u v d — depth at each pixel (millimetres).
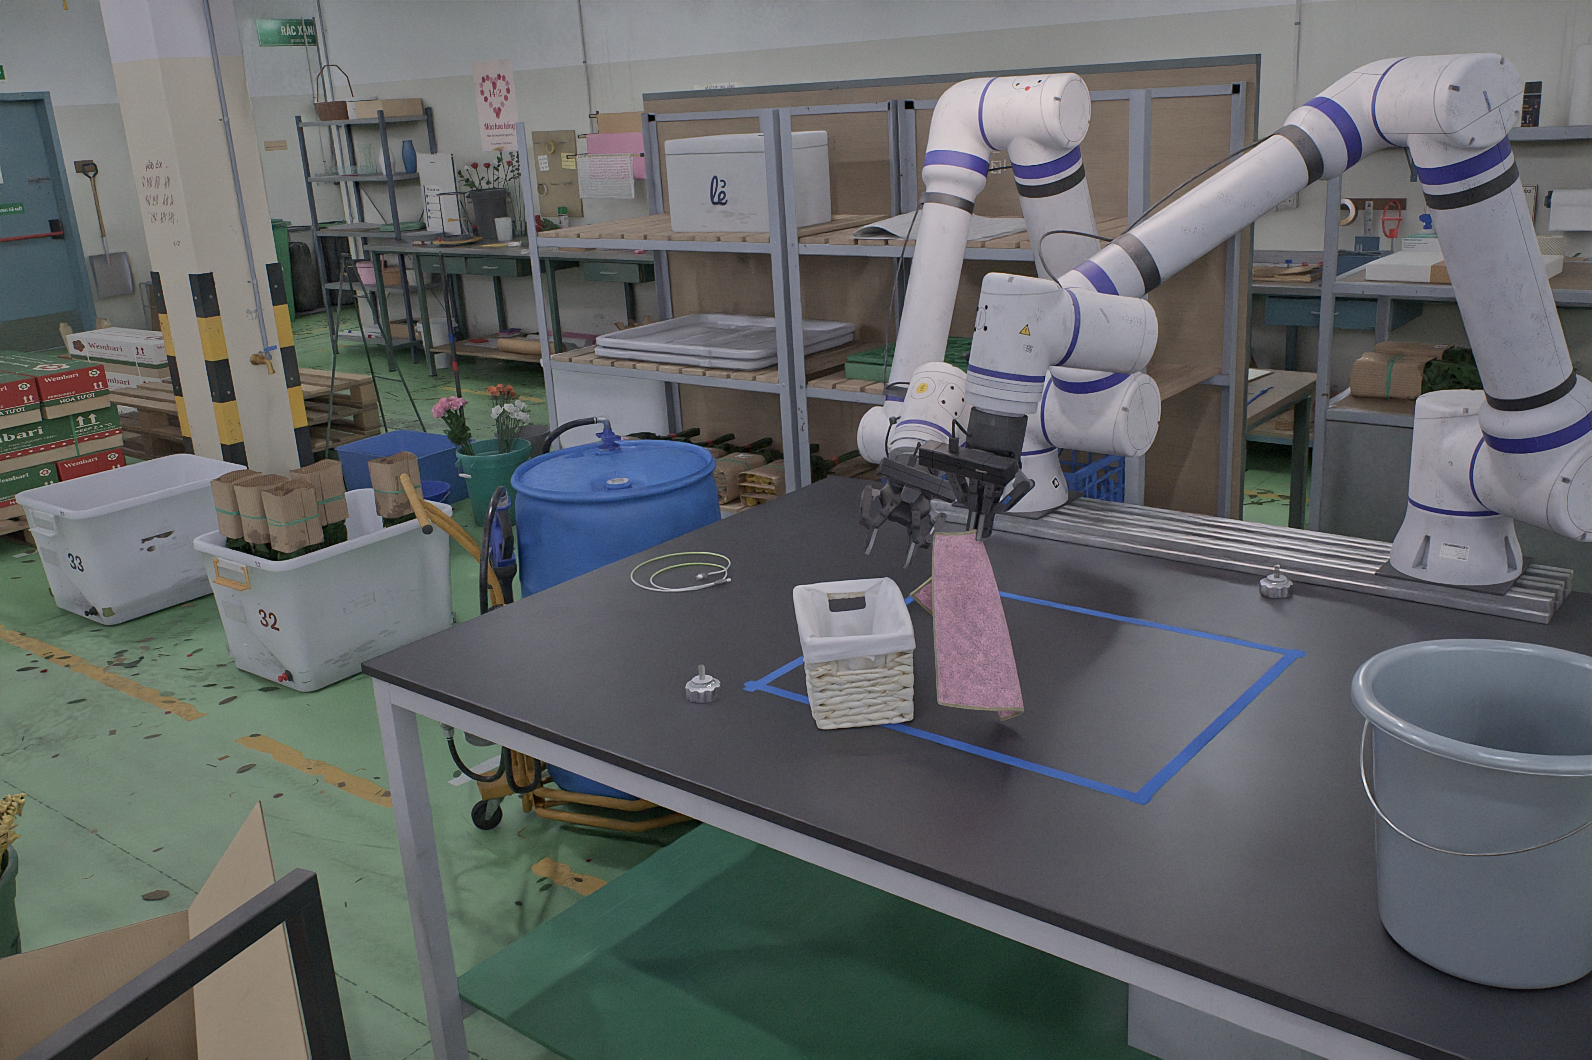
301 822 3655
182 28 5830
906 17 7422
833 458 4442
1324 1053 1356
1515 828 1264
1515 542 2250
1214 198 1915
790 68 7979
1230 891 1526
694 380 4178
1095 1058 2255
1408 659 1458
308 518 4373
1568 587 2270
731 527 2913
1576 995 1325
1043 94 2240
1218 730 1895
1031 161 2312
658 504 3247
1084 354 1769
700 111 4653
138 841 3609
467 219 9409
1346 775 1756
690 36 8369
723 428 4985
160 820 3712
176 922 2346
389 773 2373
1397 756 1333
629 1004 2461
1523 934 1303
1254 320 6695
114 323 12215
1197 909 1497
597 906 2767
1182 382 3608
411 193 10431
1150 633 2234
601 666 2238
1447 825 1301
